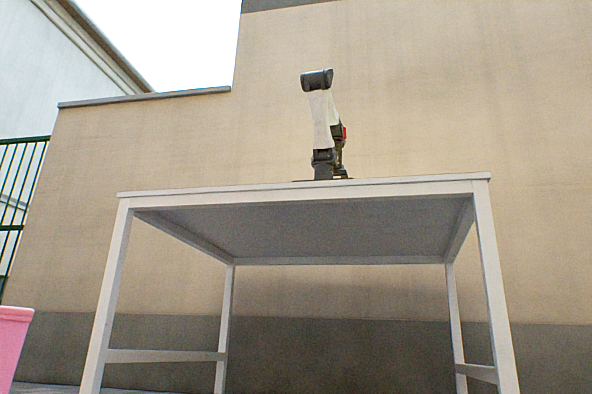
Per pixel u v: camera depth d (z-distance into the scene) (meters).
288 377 2.236
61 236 2.922
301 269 2.460
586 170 2.323
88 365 1.303
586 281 2.118
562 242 2.211
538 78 2.595
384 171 2.581
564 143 2.407
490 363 2.060
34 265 2.879
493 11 2.854
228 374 2.309
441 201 1.421
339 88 2.887
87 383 1.282
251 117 2.956
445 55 2.803
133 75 8.920
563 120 2.459
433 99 2.697
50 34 7.054
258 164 2.796
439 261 2.148
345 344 2.237
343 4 3.171
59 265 2.835
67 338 2.601
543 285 2.153
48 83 6.960
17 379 2.570
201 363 2.364
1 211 5.749
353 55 2.968
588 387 1.940
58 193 3.074
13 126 6.262
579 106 2.471
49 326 2.660
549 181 2.344
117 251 1.436
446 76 2.741
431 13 2.961
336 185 1.326
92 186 3.030
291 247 2.136
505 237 2.282
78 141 3.226
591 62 2.559
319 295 2.380
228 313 2.306
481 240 1.169
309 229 1.811
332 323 2.292
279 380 2.241
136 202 1.495
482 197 1.213
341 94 2.865
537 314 2.109
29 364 2.591
